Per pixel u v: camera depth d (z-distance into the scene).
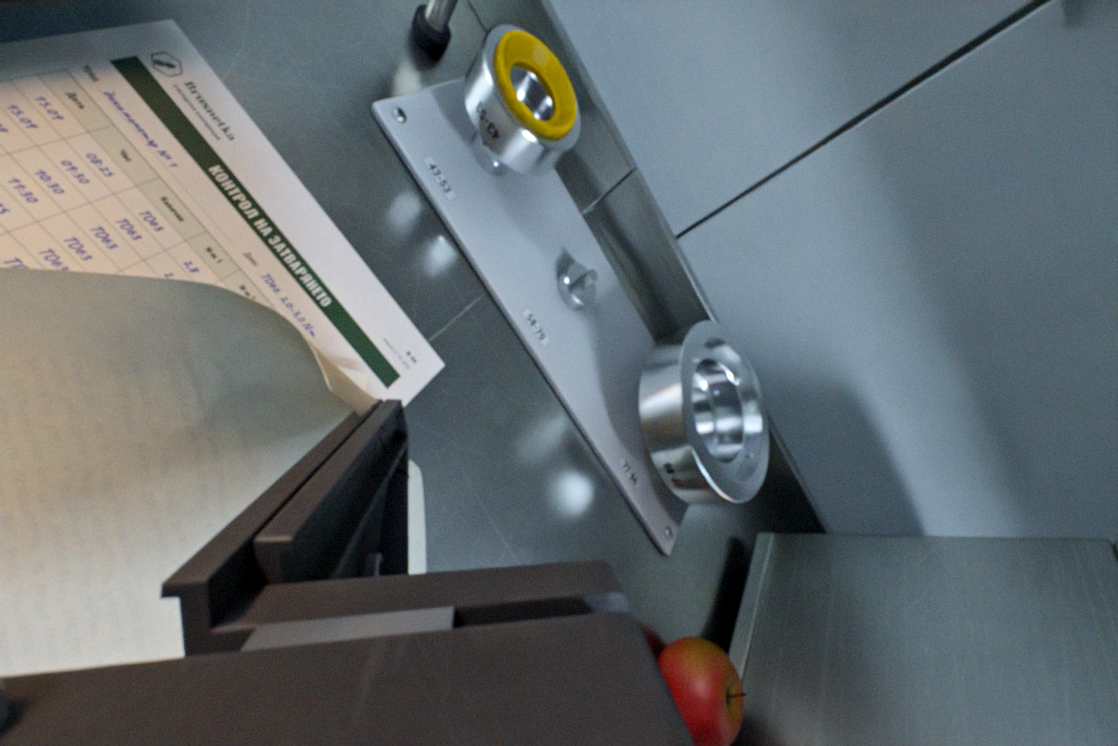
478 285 0.295
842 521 0.461
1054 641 0.241
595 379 0.339
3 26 0.172
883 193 0.293
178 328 0.109
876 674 0.283
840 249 0.325
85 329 0.106
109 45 0.192
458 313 0.280
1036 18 0.220
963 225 0.278
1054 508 0.337
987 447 0.341
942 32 0.240
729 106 0.317
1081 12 0.211
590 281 0.326
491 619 0.053
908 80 0.258
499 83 0.250
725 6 0.288
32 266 0.162
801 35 0.274
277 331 0.110
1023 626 0.254
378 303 0.245
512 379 0.296
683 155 0.354
